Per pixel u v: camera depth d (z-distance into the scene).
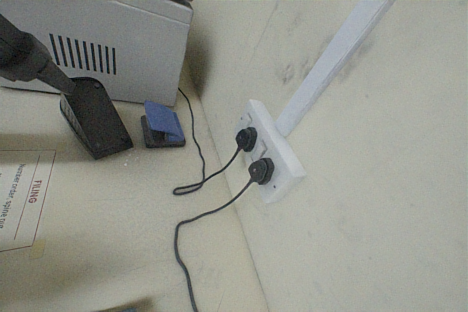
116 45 0.456
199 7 0.775
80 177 0.393
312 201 0.284
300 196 0.304
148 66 0.514
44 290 0.275
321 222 0.270
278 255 0.346
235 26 0.503
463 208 0.156
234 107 0.501
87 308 0.279
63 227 0.330
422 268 0.177
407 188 0.187
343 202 0.243
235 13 0.504
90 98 0.422
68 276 0.293
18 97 0.460
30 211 0.327
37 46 0.231
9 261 0.281
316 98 0.277
